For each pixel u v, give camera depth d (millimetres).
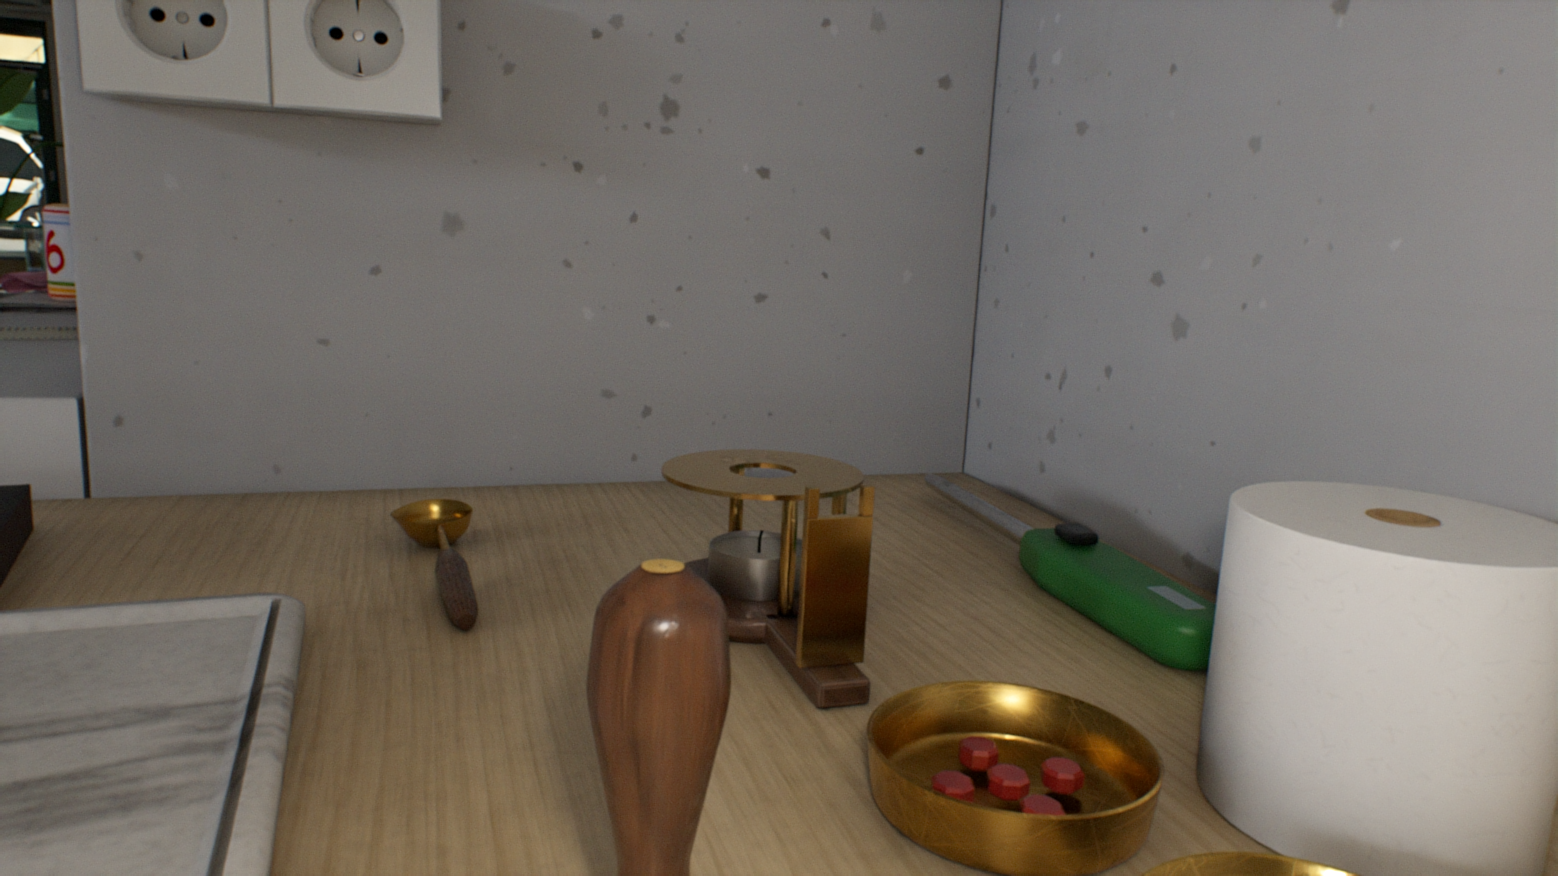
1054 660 385
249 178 527
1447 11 365
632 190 585
